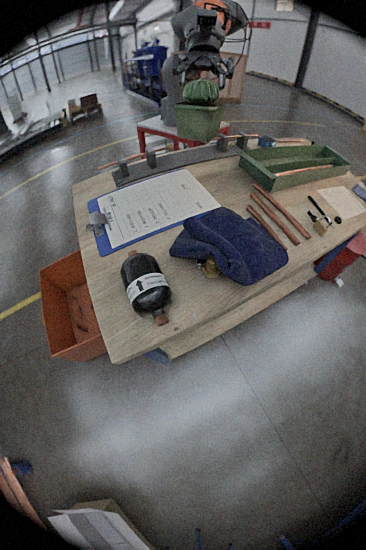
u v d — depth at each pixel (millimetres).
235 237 395
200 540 433
